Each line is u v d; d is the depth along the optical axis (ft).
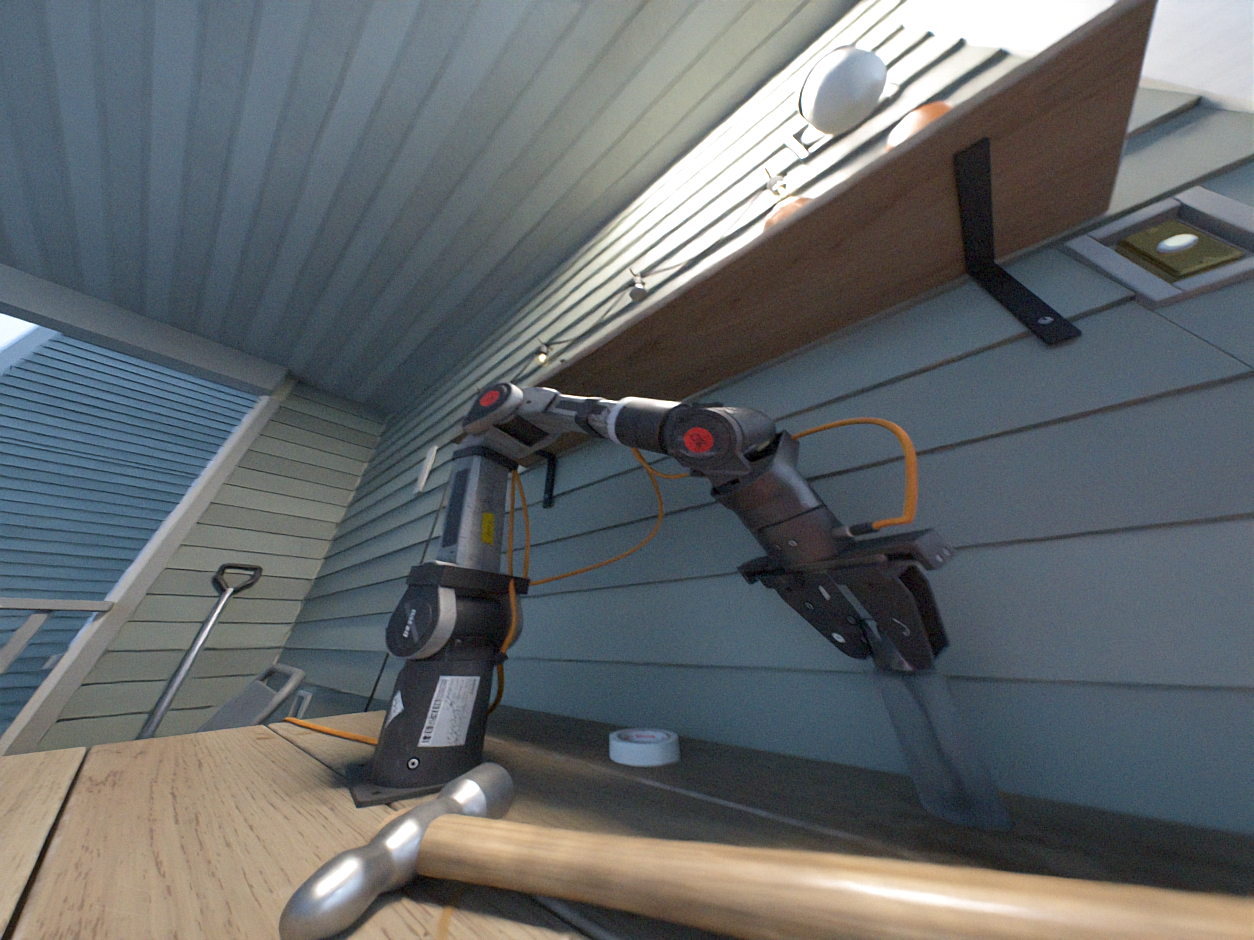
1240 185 0.977
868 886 0.363
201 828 0.637
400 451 5.685
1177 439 0.856
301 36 2.856
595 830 0.618
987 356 1.184
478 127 3.375
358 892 0.412
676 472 1.817
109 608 4.058
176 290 4.919
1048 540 0.925
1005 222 1.142
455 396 5.031
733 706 1.205
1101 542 0.868
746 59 2.993
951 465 1.116
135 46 2.897
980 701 0.878
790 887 0.373
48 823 0.661
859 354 1.461
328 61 2.981
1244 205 0.930
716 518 1.560
